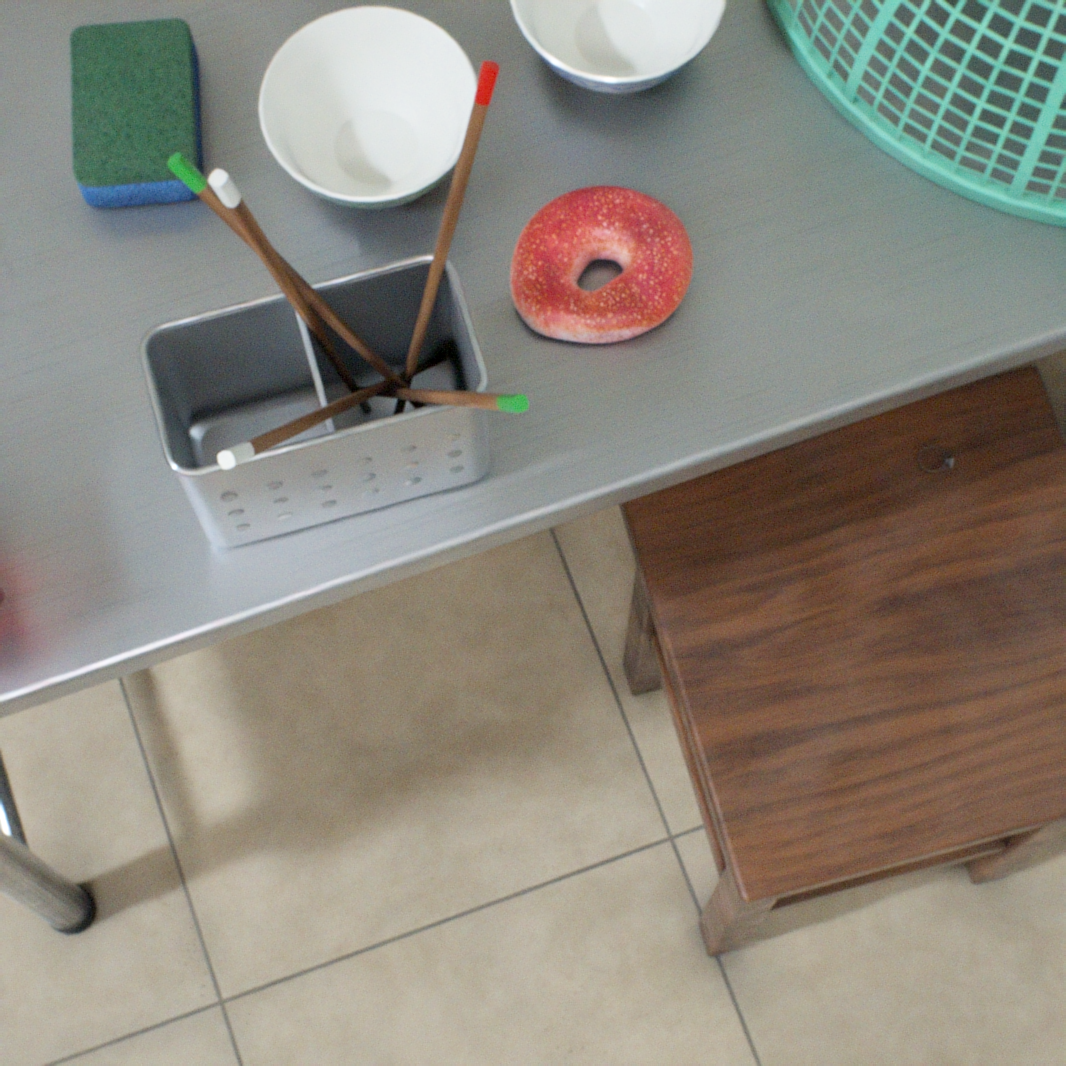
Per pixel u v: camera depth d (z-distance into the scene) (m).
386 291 1.003
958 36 1.152
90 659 1.045
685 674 1.350
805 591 1.367
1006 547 1.375
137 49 1.116
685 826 1.773
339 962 1.740
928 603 1.364
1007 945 1.741
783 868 1.311
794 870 1.310
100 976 1.738
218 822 1.777
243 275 1.110
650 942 1.743
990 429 1.401
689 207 1.121
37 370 1.094
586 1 1.147
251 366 1.039
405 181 1.112
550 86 1.144
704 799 1.583
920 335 1.097
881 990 1.730
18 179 1.128
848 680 1.348
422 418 0.968
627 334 1.087
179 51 1.116
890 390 1.088
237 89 1.145
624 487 1.074
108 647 1.047
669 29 1.138
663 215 1.091
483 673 1.816
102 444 1.081
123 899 1.757
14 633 1.049
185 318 0.975
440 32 1.090
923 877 1.759
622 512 1.400
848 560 1.373
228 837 1.773
